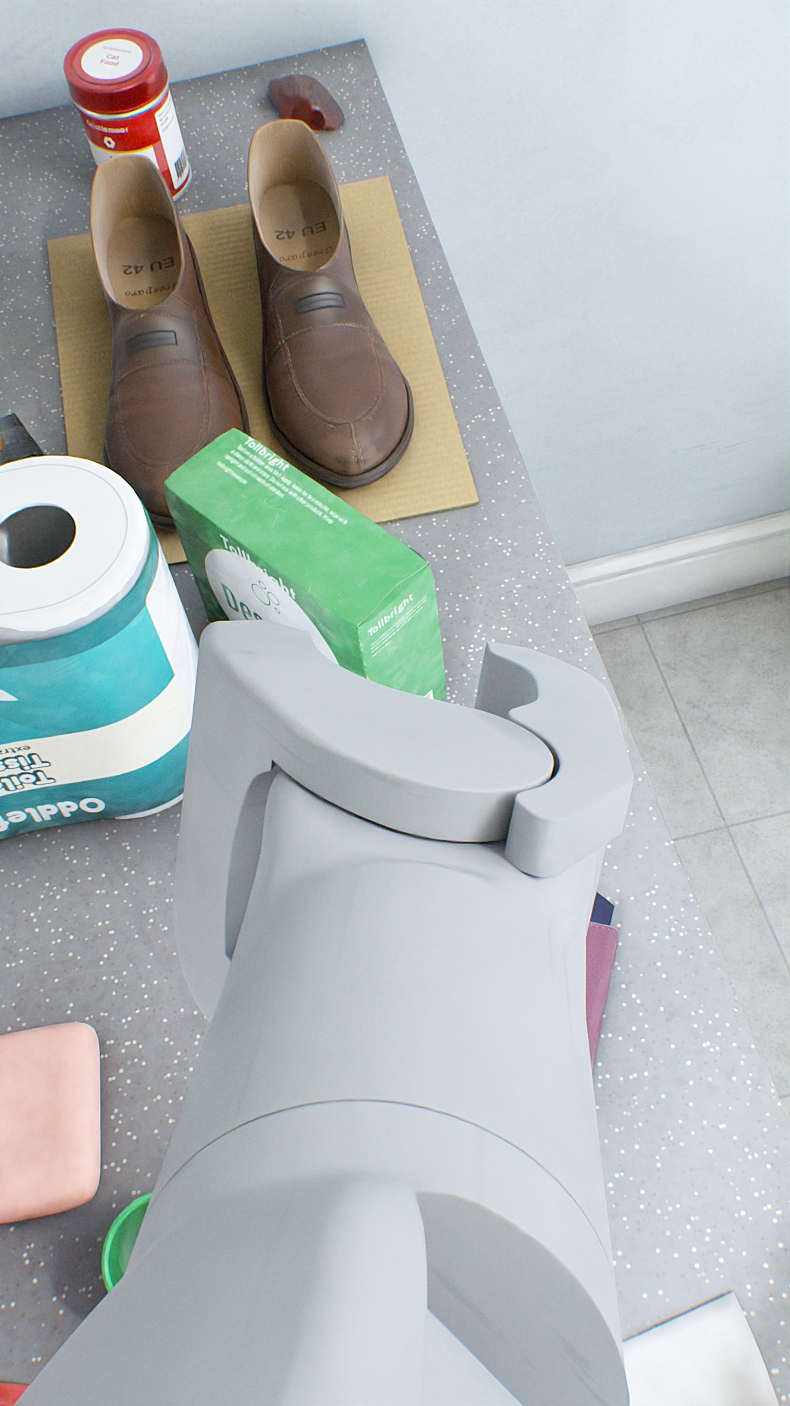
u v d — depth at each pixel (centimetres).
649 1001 75.1
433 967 21.2
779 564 197.6
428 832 25.5
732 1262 68.2
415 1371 13.4
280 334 97.4
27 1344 69.4
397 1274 14.2
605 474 175.9
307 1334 13.1
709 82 134.5
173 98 120.8
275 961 22.3
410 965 21.2
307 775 26.7
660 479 179.2
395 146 115.0
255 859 30.1
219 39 120.1
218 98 120.3
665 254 149.6
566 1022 22.4
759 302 158.5
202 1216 16.7
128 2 116.2
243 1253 14.9
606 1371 17.6
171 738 78.9
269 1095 18.7
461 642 88.7
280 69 121.5
